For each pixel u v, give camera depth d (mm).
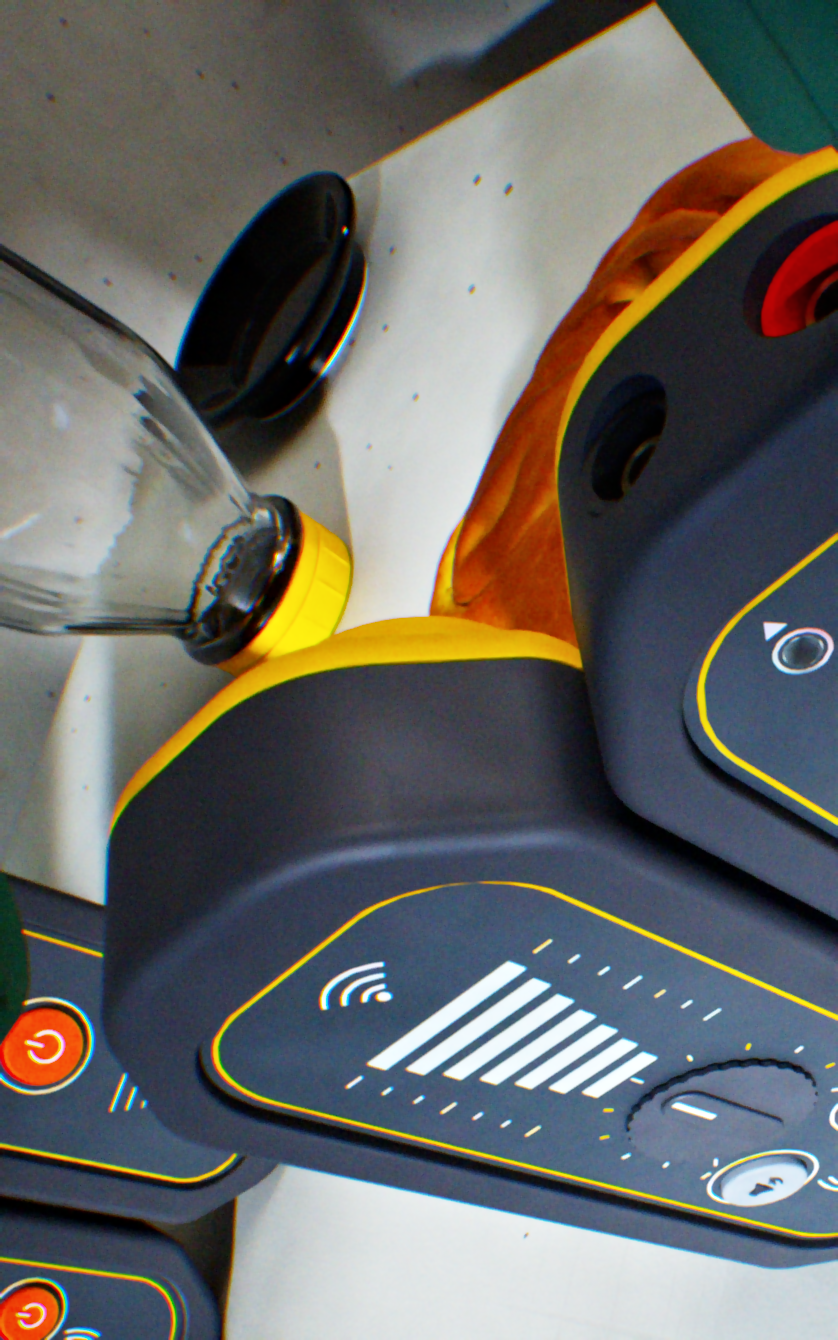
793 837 135
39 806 515
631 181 406
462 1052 154
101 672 521
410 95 692
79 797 497
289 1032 143
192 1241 364
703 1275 260
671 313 110
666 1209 199
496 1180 176
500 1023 151
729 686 119
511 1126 170
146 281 590
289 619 413
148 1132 325
